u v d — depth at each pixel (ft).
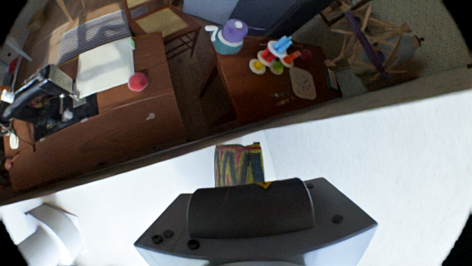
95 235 0.539
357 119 0.446
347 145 0.516
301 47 2.459
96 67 1.111
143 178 0.760
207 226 0.194
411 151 0.255
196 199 0.232
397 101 0.305
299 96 2.212
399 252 0.206
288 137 0.865
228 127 4.311
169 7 2.463
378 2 1.800
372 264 0.328
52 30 1.721
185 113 3.895
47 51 1.832
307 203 0.189
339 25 3.709
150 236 0.187
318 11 2.874
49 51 1.891
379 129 0.368
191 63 4.071
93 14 2.629
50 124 0.822
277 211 0.192
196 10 3.805
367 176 0.441
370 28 2.713
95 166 2.789
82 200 0.559
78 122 1.023
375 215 0.393
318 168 0.703
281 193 0.214
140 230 0.692
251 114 1.854
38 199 0.342
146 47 1.370
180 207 0.297
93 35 2.759
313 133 0.680
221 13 3.853
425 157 0.201
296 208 0.189
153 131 1.358
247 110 1.839
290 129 0.828
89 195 0.591
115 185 0.682
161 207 0.775
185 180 0.855
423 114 0.197
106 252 0.535
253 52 1.984
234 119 2.211
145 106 1.345
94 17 2.676
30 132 0.639
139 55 1.337
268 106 1.964
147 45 1.375
